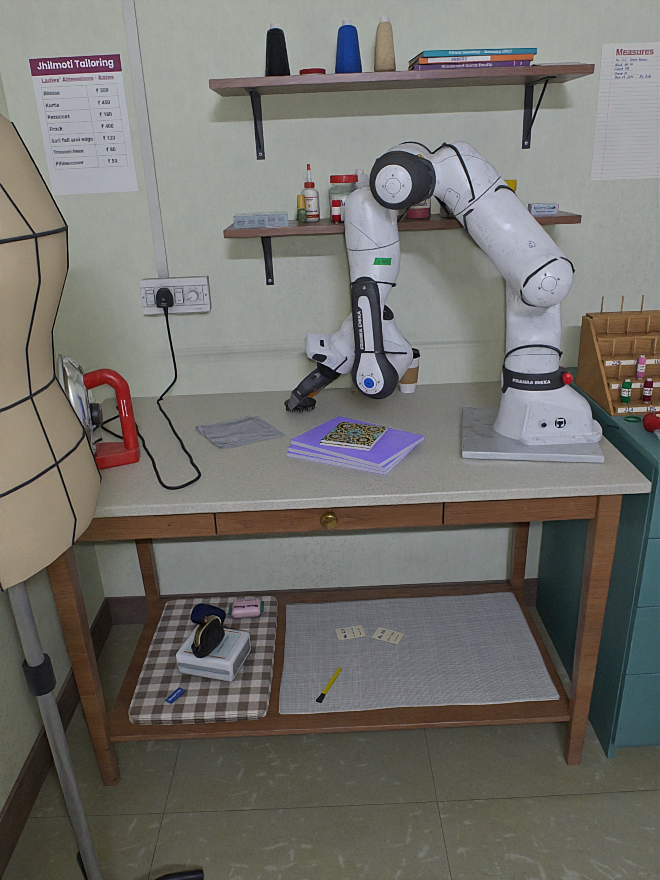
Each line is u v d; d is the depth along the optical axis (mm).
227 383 1865
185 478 1362
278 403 1759
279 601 2008
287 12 1529
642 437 1384
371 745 1671
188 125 1615
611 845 1400
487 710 1581
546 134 1637
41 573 1676
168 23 1533
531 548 2085
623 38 1560
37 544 838
